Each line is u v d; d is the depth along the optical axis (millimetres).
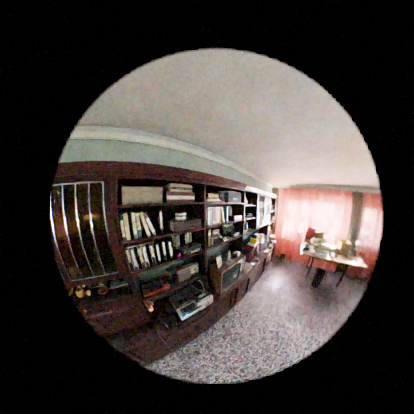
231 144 972
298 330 723
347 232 1431
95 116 230
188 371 377
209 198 1057
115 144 510
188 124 632
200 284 1201
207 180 907
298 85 182
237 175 1718
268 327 944
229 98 385
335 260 1262
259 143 887
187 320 717
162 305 848
